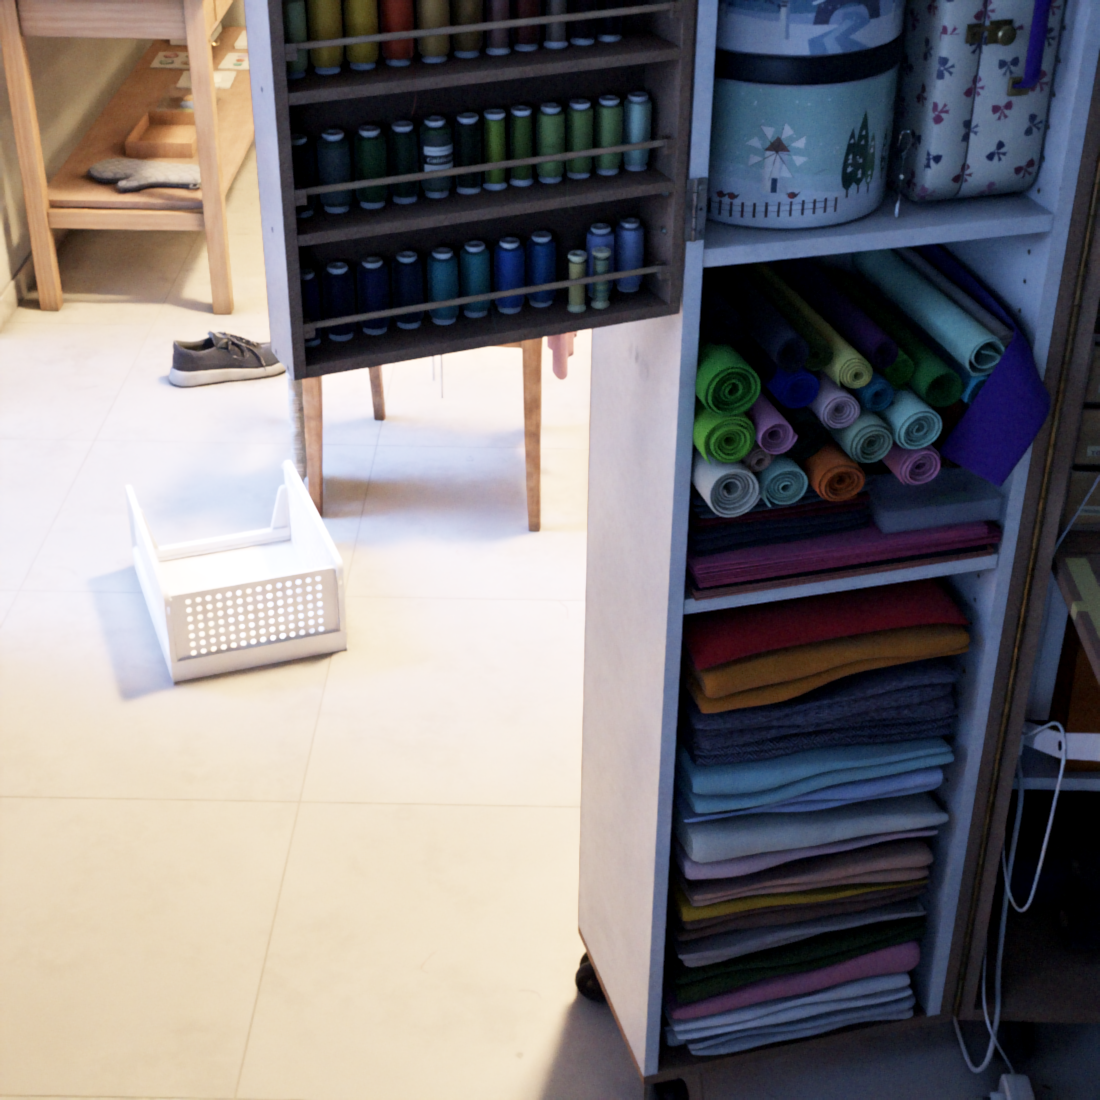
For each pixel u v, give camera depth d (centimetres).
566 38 161.1
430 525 359.9
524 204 160.0
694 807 204.1
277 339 161.4
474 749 297.9
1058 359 187.6
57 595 336.5
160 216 434.8
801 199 172.6
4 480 373.7
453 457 384.3
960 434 186.5
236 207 509.3
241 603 311.3
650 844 208.0
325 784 289.7
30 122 422.3
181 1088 236.0
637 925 218.3
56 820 281.5
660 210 169.0
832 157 171.2
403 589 339.5
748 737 200.9
